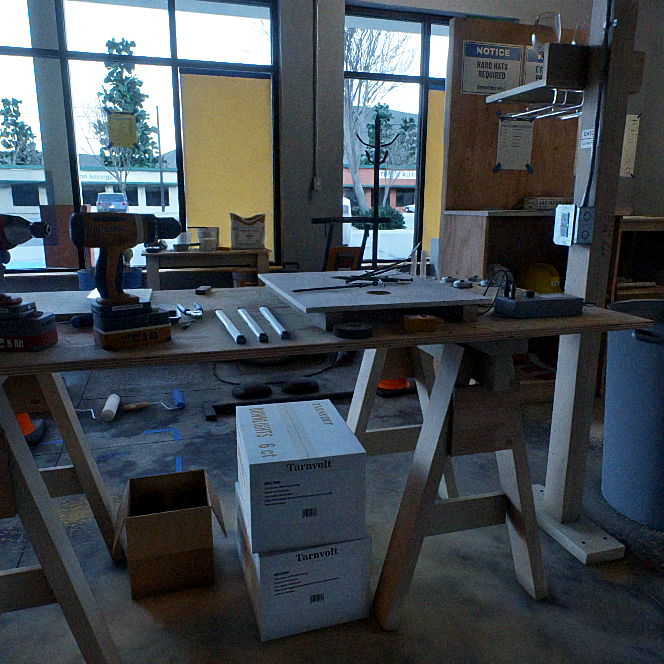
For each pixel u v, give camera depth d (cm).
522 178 309.7
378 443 189.5
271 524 131.4
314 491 132.2
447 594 152.2
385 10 493.3
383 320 127.6
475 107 293.0
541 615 144.6
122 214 100.1
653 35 559.0
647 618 143.7
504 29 288.4
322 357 383.8
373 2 475.7
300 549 133.8
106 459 231.0
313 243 505.5
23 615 143.9
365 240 329.3
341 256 327.9
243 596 151.1
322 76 476.7
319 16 465.7
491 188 305.6
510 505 147.3
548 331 120.9
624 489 188.6
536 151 308.6
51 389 149.2
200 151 478.4
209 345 104.8
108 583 156.1
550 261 326.5
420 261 554.5
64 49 430.7
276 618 135.3
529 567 147.4
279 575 133.0
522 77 296.9
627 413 183.2
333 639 136.4
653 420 175.3
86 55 435.8
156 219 103.5
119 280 101.9
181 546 146.7
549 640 136.3
